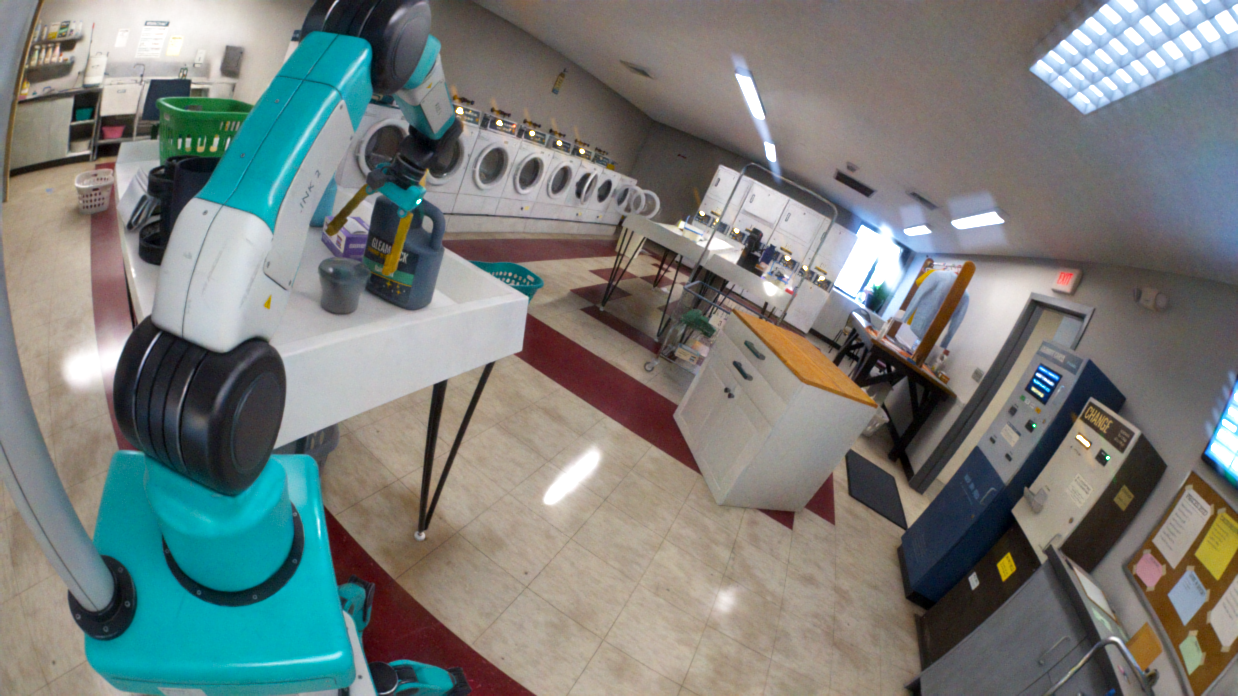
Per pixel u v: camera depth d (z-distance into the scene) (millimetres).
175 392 184
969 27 965
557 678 1068
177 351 192
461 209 4157
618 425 2428
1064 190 1461
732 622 1495
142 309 454
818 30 1755
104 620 135
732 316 2450
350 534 1171
